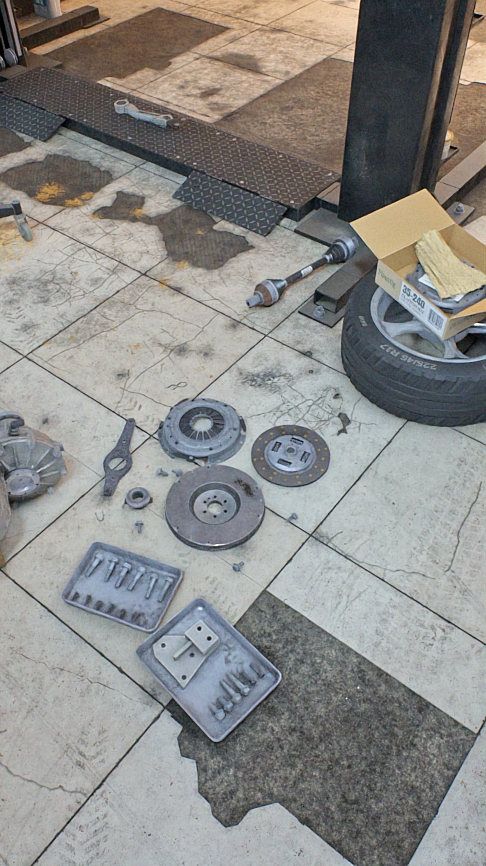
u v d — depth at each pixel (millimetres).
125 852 1450
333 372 2385
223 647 1737
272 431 2193
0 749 1586
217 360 2430
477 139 3477
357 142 2695
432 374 2065
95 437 2202
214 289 2693
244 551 1923
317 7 4711
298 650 1739
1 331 2542
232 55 4188
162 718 1629
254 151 3275
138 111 3491
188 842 1461
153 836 1469
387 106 2530
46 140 3503
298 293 2672
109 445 2179
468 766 1554
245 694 1646
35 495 2031
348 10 4669
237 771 1555
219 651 1730
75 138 3514
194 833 1472
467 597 1825
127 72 4049
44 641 1756
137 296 2669
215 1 4807
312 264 2688
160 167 3314
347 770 1554
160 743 1592
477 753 1571
